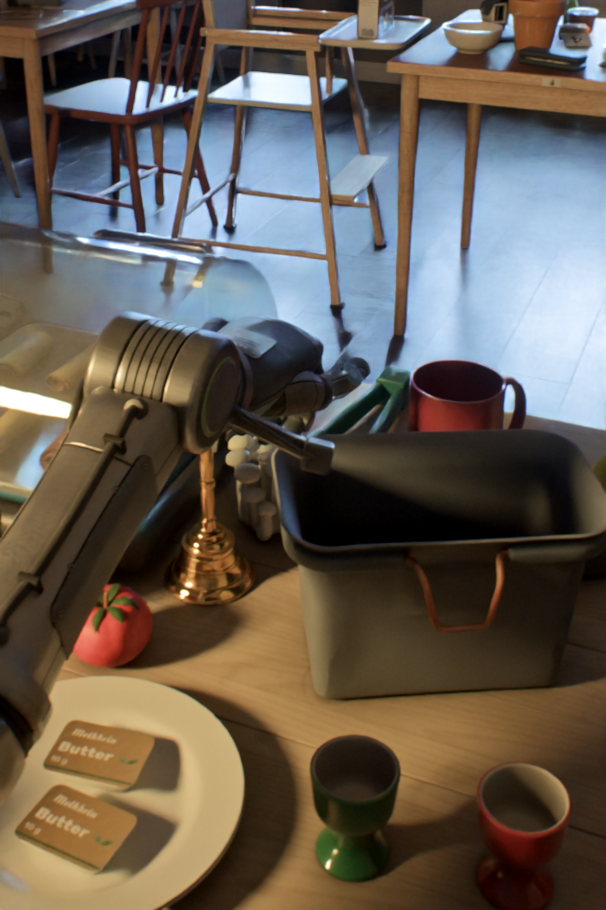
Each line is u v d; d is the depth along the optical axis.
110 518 0.610
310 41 3.095
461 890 0.640
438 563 0.723
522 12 2.867
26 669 0.546
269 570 0.903
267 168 4.499
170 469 0.669
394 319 3.109
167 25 6.207
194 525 0.958
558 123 5.145
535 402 2.780
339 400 1.157
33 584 0.562
